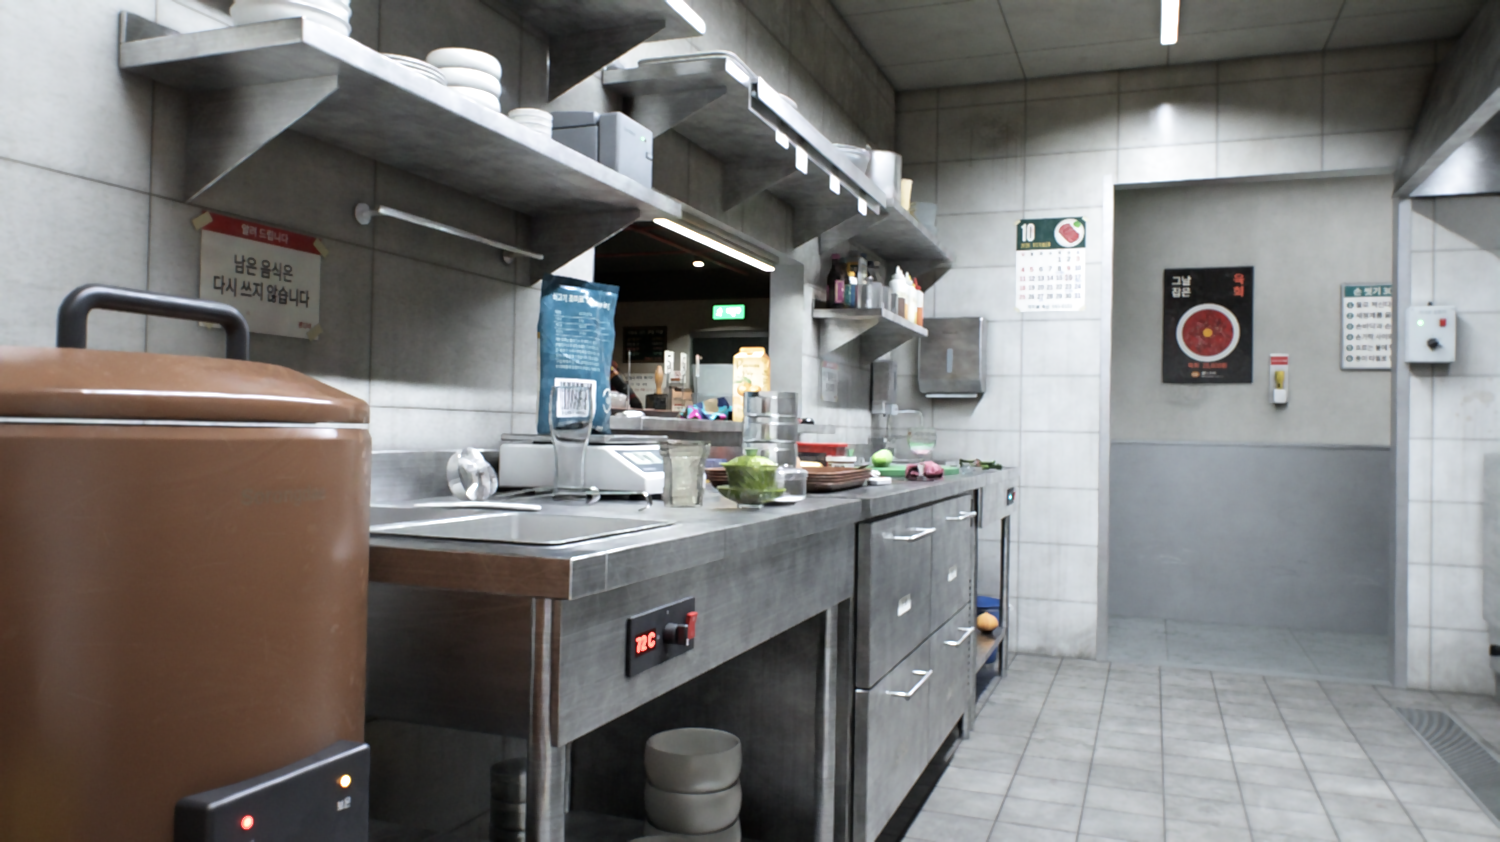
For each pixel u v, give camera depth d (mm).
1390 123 4301
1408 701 4022
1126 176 4656
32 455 629
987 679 4246
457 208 1883
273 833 716
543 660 1034
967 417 4876
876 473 2918
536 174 1752
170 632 674
